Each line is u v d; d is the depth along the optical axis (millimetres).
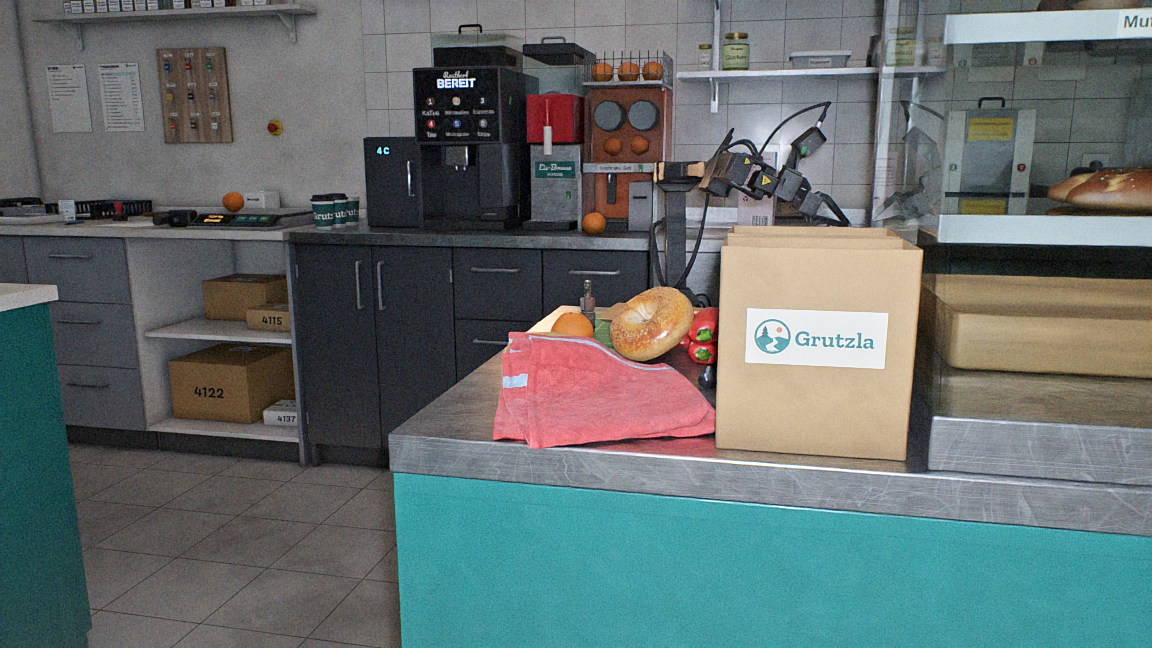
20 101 3860
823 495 748
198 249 3566
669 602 801
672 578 795
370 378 3055
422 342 2980
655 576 799
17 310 1700
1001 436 713
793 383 761
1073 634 723
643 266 2749
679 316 1080
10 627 1716
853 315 737
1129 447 693
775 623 782
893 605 753
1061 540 710
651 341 1078
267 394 3437
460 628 859
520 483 812
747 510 766
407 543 852
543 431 799
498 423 838
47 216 3357
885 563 747
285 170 3691
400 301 2966
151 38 3705
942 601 743
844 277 732
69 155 3919
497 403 933
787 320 750
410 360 3004
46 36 3819
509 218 3134
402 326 2984
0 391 1670
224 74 3646
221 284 3473
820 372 753
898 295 726
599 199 3158
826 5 3072
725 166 1383
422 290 2939
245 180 3744
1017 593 727
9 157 3817
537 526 816
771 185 1380
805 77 2996
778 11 3112
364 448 3199
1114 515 697
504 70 2883
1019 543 718
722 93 3214
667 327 1075
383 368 3035
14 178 3847
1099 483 703
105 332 3255
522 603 837
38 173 3972
